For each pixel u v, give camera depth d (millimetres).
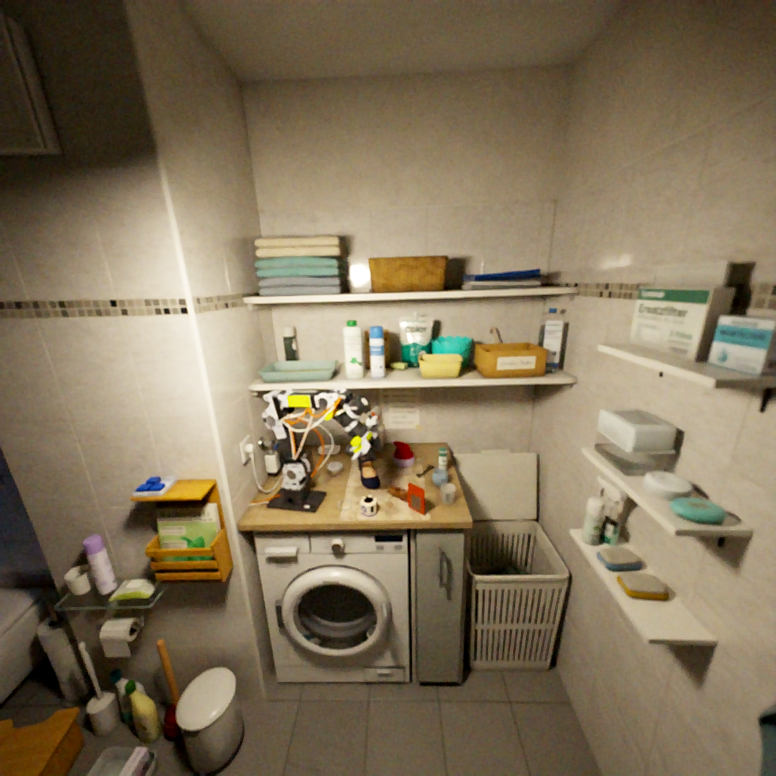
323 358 1740
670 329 799
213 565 1188
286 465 1315
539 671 1605
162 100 930
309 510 1326
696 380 657
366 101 1423
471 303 1643
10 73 811
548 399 1617
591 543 1070
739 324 656
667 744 967
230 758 1338
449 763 1320
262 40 1188
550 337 1396
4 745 1285
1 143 852
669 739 959
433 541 1308
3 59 803
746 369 648
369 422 1189
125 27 834
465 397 1786
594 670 1305
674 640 804
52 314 1042
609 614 1199
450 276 1609
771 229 668
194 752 1270
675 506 746
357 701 1513
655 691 1001
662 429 858
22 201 951
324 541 1335
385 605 1363
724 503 770
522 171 1485
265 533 1335
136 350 1068
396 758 1337
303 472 1325
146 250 980
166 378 1093
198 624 1405
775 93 665
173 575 1214
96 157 915
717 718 813
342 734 1409
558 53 1312
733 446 746
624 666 1131
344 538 1329
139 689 1450
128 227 963
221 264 1210
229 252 1271
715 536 795
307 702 1516
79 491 1226
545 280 1605
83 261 993
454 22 1133
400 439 1867
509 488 1719
